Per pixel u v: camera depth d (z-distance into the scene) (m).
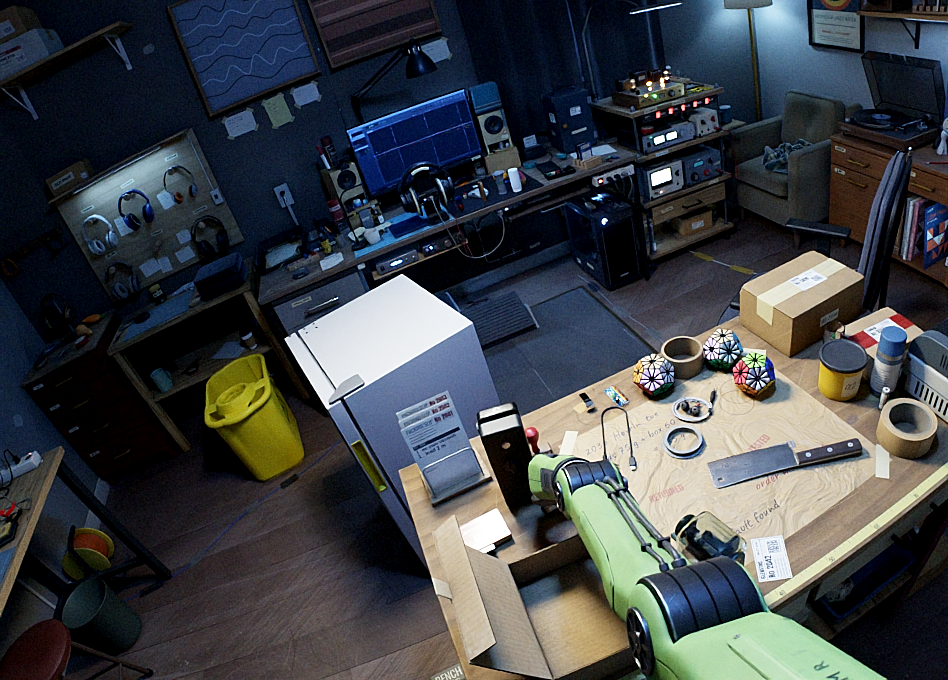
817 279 1.091
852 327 1.013
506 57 2.675
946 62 2.010
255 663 1.704
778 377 1.045
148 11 2.046
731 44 3.102
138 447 2.666
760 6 2.697
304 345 1.683
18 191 2.188
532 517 0.944
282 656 1.712
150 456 2.718
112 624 1.754
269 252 2.746
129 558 2.250
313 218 2.597
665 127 2.703
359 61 2.526
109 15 1.986
